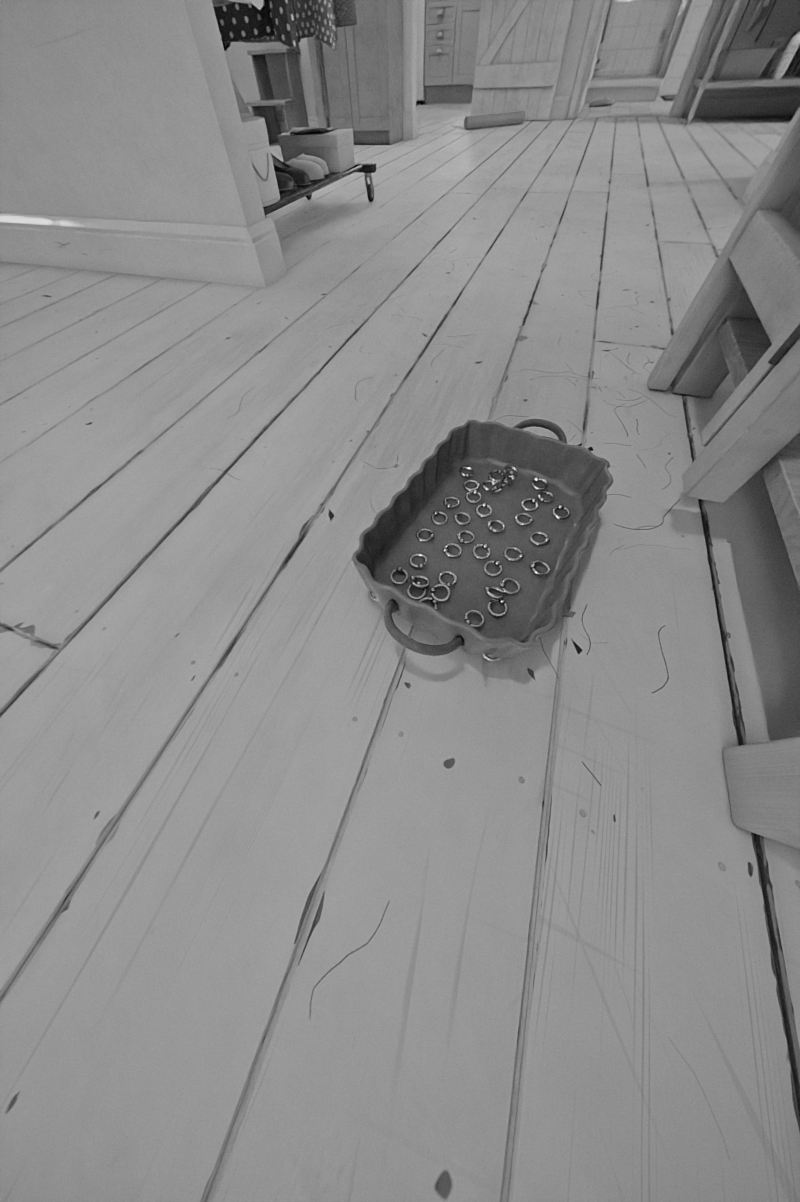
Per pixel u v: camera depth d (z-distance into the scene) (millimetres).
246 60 2794
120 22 744
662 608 422
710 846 296
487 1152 217
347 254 1225
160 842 310
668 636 402
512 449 531
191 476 586
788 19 2614
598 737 345
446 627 349
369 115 2594
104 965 268
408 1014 250
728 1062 233
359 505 536
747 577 442
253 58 2642
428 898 284
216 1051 243
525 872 291
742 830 301
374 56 2375
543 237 1264
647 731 347
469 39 4230
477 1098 229
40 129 947
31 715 375
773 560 456
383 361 787
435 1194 210
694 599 427
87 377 789
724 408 408
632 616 417
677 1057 235
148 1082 237
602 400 672
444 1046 241
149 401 723
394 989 257
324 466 590
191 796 329
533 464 529
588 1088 229
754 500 515
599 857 294
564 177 1832
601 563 461
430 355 796
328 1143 221
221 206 951
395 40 2397
